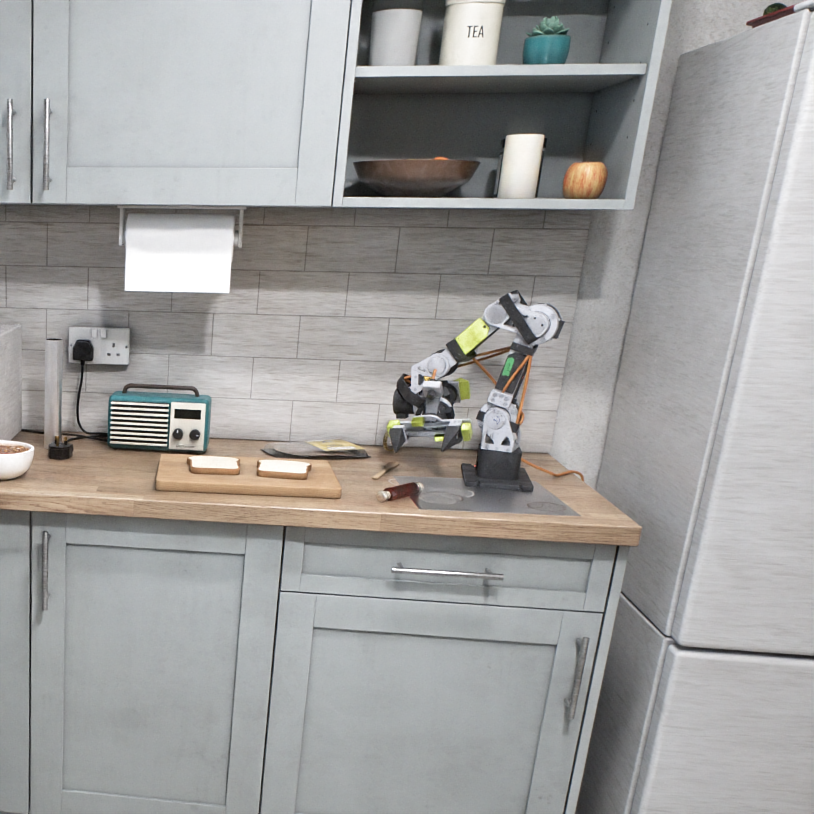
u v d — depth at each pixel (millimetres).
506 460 2134
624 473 2231
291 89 1996
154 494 2040
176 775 2240
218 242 2177
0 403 2301
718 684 1923
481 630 2013
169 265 2209
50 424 2398
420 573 1953
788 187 1651
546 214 2269
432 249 2331
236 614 2097
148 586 2110
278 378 2480
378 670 2084
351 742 2145
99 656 2180
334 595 2042
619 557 1924
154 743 2224
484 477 2157
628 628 2152
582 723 2044
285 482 2052
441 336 2387
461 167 2041
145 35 2009
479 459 2159
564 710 2036
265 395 2499
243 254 2403
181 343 2493
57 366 2355
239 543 2040
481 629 2013
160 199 2094
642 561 2104
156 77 2029
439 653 2051
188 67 2014
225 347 2478
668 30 2130
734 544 1838
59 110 2072
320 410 2488
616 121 2027
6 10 2029
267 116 2018
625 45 2006
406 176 2051
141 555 2091
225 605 2095
